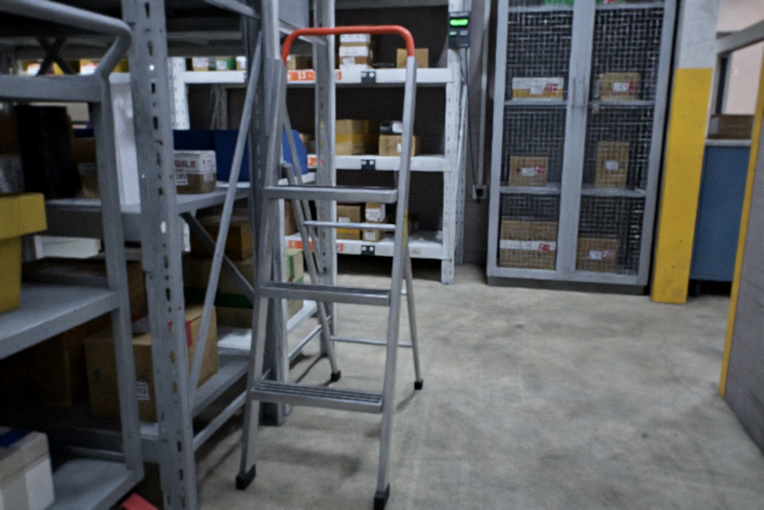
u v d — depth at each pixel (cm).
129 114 121.5
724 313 276.1
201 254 190.7
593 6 279.4
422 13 348.4
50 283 116.3
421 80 305.7
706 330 252.6
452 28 293.4
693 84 269.5
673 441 162.8
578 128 291.6
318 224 159.6
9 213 91.8
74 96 97.7
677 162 277.6
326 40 197.5
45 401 136.8
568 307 283.4
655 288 291.3
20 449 100.7
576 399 187.5
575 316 270.0
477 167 359.6
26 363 135.4
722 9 769.0
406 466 149.8
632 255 333.2
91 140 147.0
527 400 186.5
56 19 84.1
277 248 162.1
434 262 375.1
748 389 169.2
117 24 95.6
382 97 363.6
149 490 139.1
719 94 351.2
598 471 148.3
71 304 102.9
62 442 128.4
